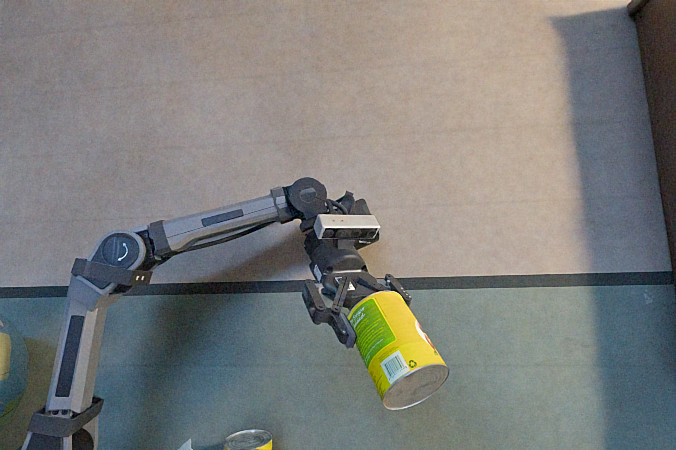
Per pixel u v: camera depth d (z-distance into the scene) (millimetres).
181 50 760
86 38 787
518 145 664
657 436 581
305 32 737
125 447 662
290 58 733
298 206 555
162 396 668
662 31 609
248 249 688
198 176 718
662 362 594
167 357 676
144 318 691
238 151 717
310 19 740
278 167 704
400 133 689
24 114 777
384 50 715
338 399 636
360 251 667
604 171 643
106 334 694
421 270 652
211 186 713
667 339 598
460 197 662
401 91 700
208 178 716
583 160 649
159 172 728
